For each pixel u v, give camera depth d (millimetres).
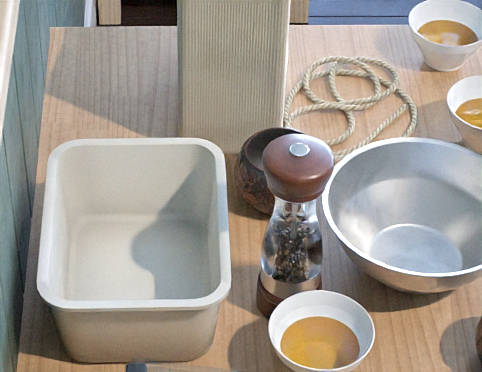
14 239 1150
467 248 1266
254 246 1275
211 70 1298
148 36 1515
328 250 1273
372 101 1421
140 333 1130
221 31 1266
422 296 1232
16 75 1176
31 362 1165
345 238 1243
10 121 1132
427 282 1166
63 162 1238
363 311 1149
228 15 1254
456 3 1492
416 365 1172
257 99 1319
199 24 1260
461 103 1391
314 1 2825
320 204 1319
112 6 2717
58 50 1493
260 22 1257
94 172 1259
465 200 1280
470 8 1487
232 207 1313
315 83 1459
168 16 2773
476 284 1245
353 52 1502
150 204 1286
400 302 1226
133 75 1463
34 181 1317
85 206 1282
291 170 1086
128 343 1141
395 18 2787
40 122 1387
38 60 1373
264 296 1195
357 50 1505
